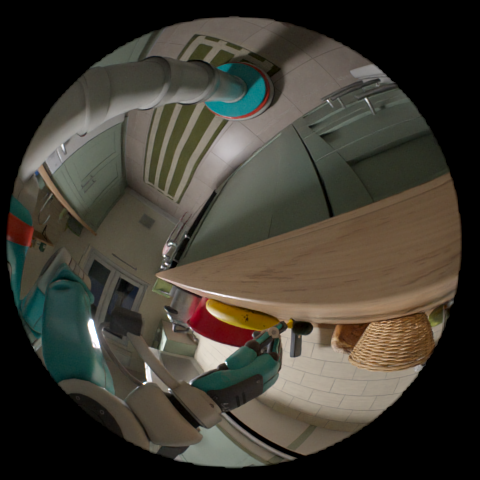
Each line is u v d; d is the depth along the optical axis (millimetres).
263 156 427
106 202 1051
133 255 1374
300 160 169
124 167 1064
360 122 77
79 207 587
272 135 600
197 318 322
